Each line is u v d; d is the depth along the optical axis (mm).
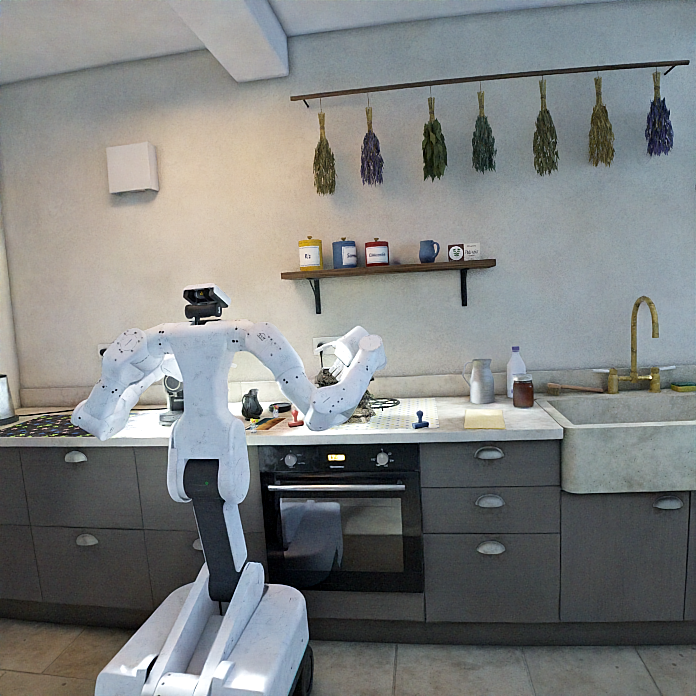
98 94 2472
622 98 2150
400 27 2245
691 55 2090
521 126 2222
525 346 2322
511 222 2272
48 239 2593
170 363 1792
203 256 2486
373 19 2206
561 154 2211
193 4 1698
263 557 1984
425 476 1859
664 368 2171
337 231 2384
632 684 1696
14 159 2573
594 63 2150
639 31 2109
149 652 1484
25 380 2701
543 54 2175
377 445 1846
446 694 1732
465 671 1836
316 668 1902
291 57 2326
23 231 2608
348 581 1919
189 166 2448
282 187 2397
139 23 2099
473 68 2222
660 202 2175
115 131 2481
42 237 2597
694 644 1855
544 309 2293
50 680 1873
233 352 1643
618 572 1799
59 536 2107
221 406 1605
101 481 2048
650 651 1846
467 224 2300
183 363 1588
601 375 2268
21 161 2568
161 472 2005
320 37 2298
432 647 1982
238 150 2407
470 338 2353
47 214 2579
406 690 1764
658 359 2247
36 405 2683
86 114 2492
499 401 2203
